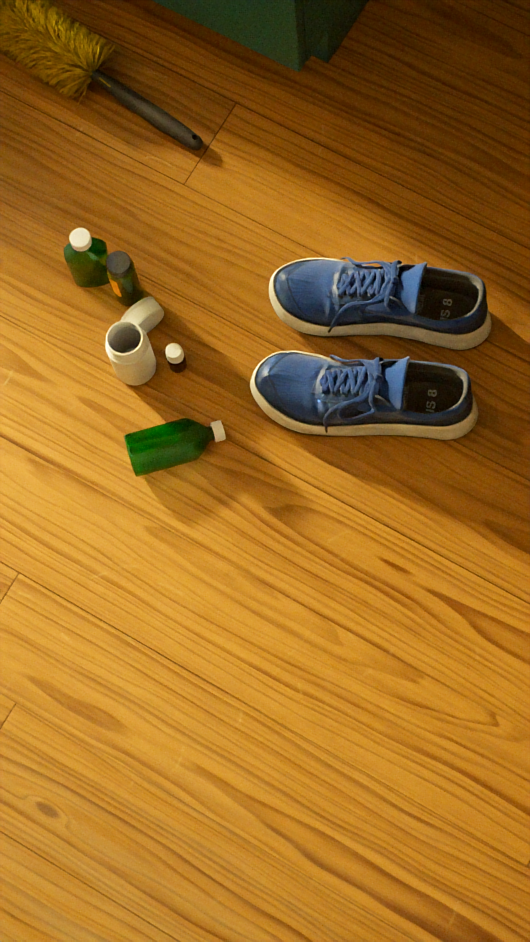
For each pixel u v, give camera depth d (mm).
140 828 1745
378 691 1773
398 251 1918
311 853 1728
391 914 1706
